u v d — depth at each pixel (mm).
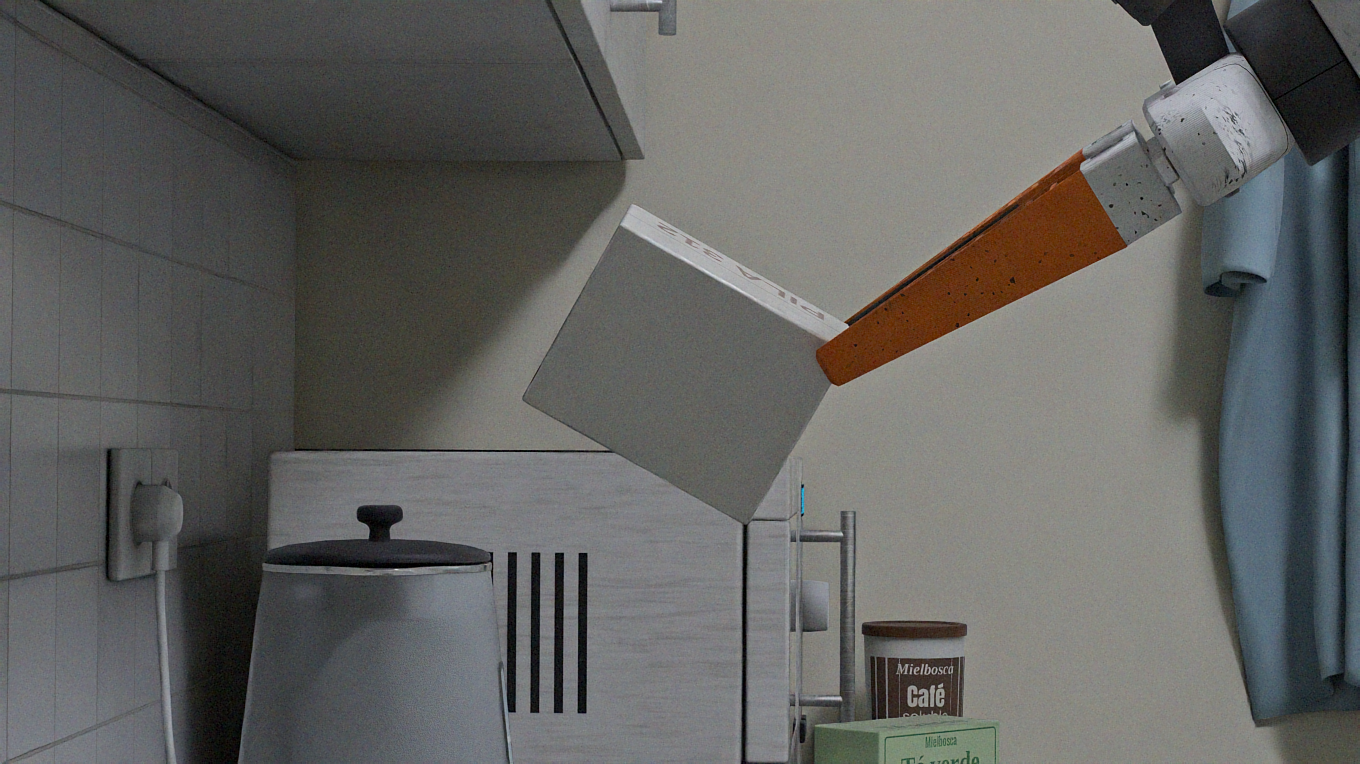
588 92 1924
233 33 1660
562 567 1854
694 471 1033
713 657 1847
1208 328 2382
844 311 2391
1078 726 2375
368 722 1365
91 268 1659
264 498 2238
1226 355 2381
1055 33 2392
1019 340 2386
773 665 1844
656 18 2403
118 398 1730
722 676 1846
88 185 1650
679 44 2401
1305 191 2335
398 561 1396
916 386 2387
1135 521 2379
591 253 2399
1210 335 2382
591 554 1854
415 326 2401
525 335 2398
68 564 1607
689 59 2401
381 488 1864
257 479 2207
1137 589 2377
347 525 1865
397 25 1625
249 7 1562
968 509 2383
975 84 2393
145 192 1802
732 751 1844
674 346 1024
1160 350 2382
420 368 2400
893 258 2391
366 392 2401
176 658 1905
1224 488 2336
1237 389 2315
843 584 2156
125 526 1707
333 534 1865
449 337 2400
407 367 2400
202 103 1979
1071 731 2376
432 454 1864
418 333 2401
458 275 2401
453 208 2403
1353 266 2292
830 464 2388
